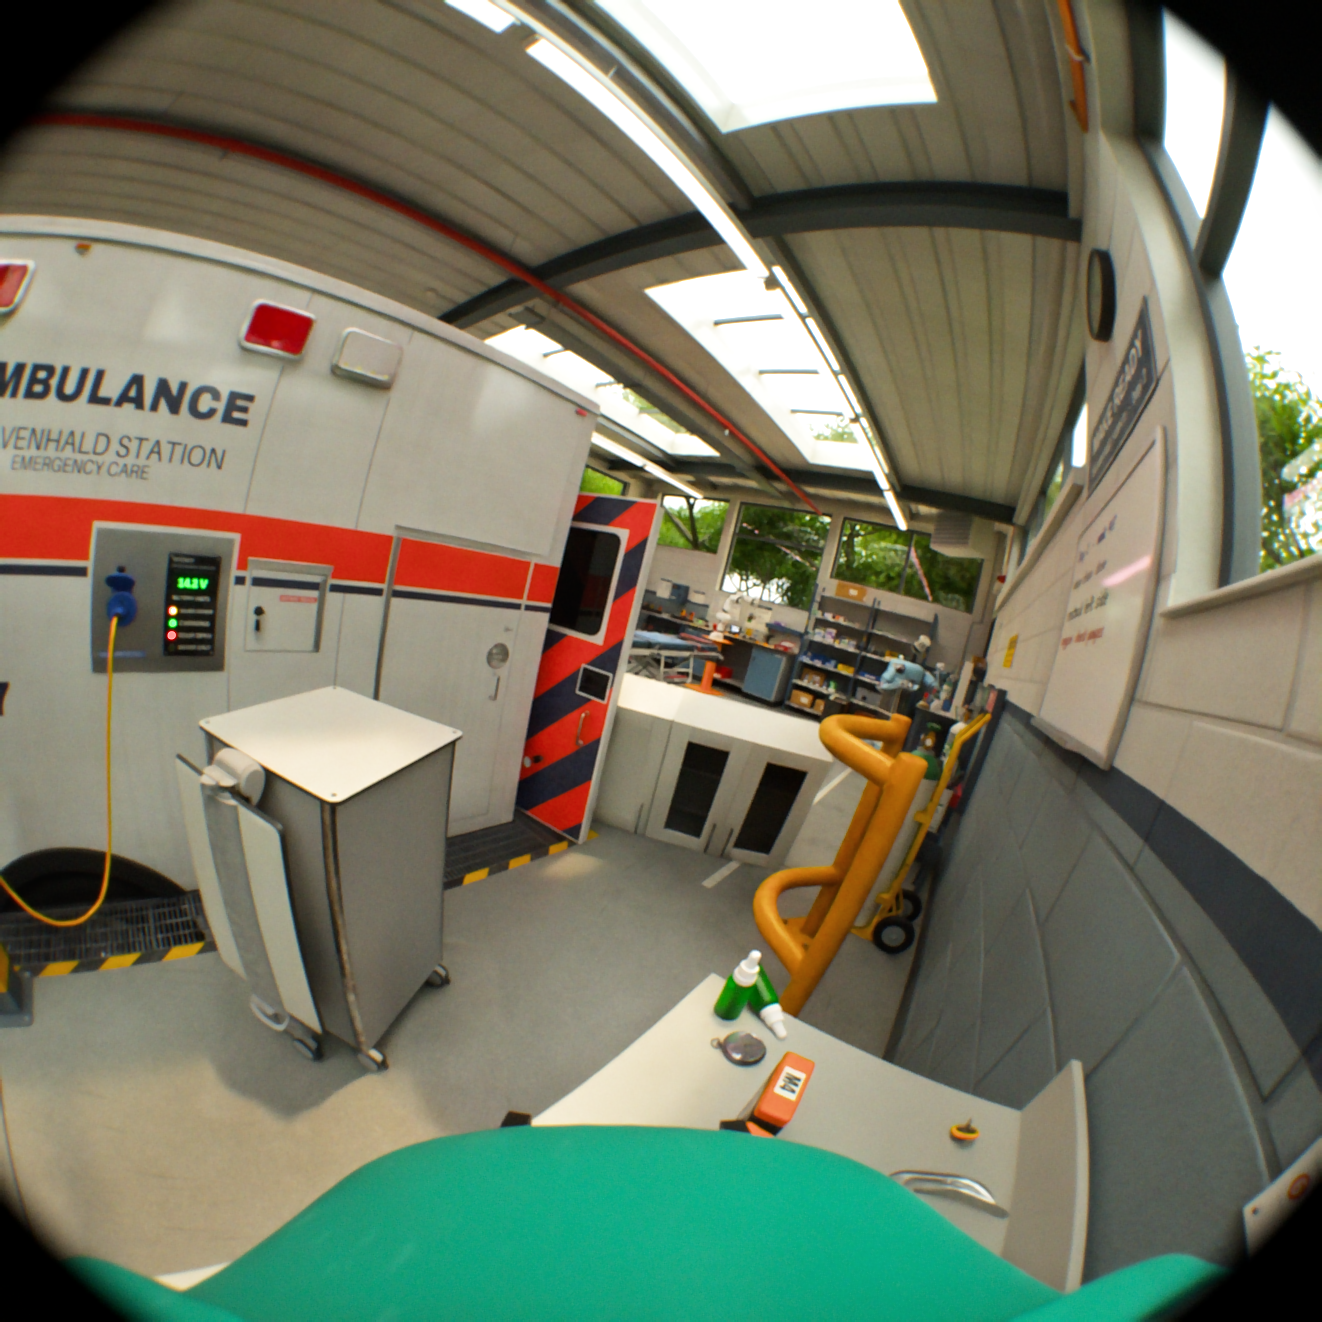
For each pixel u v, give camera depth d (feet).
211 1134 1.256
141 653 2.760
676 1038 1.348
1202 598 1.105
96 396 1.666
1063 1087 0.781
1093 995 1.062
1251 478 1.006
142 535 2.518
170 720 3.125
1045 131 1.562
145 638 2.772
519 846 6.889
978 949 2.964
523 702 7.047
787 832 7.493
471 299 9.447
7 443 1.028
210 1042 2.007
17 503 1.319
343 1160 1.693
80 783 2.291
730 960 5.342
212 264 1.955
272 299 2.621
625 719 7.291
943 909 5.380
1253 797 0.609
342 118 2.725
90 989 1.527
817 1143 0.926
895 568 32.731
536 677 7.113
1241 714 0.776
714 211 4.477
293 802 2.191
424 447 4.608
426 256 7.391
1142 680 1.749
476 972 4.217
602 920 5.668
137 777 2.857
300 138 2.839
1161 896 0.945
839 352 8.646
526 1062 3.277
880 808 3.401
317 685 4.449
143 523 2.497
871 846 3.396
